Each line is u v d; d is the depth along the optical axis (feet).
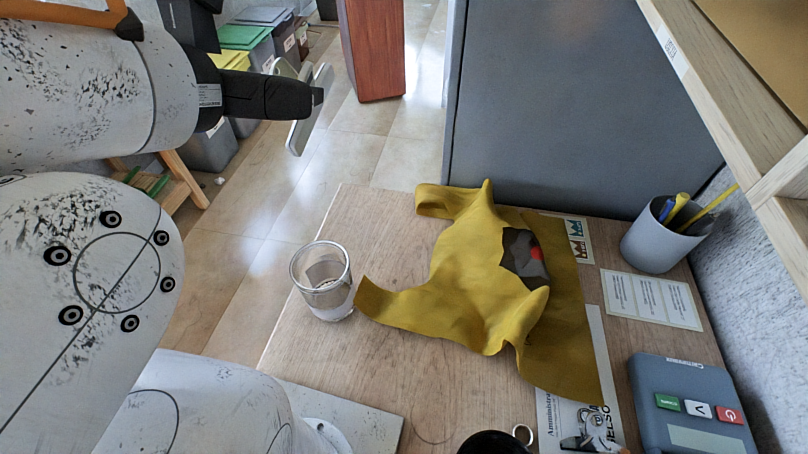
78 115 0.508
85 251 0.370
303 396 1.472
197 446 0.493
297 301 1.792
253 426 0.543
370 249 1.983
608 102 1.618
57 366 0.342
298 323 1.716
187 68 0.657
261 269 5.253
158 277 0.441
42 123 0.474
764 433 1.341
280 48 7.984
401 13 6.803
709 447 1.246
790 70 0.719
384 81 7.689
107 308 0.383
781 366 1.314
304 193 6.244
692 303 1.707
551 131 1.793
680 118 1.602
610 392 1.465
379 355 1.604
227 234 5.706
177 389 0.550
